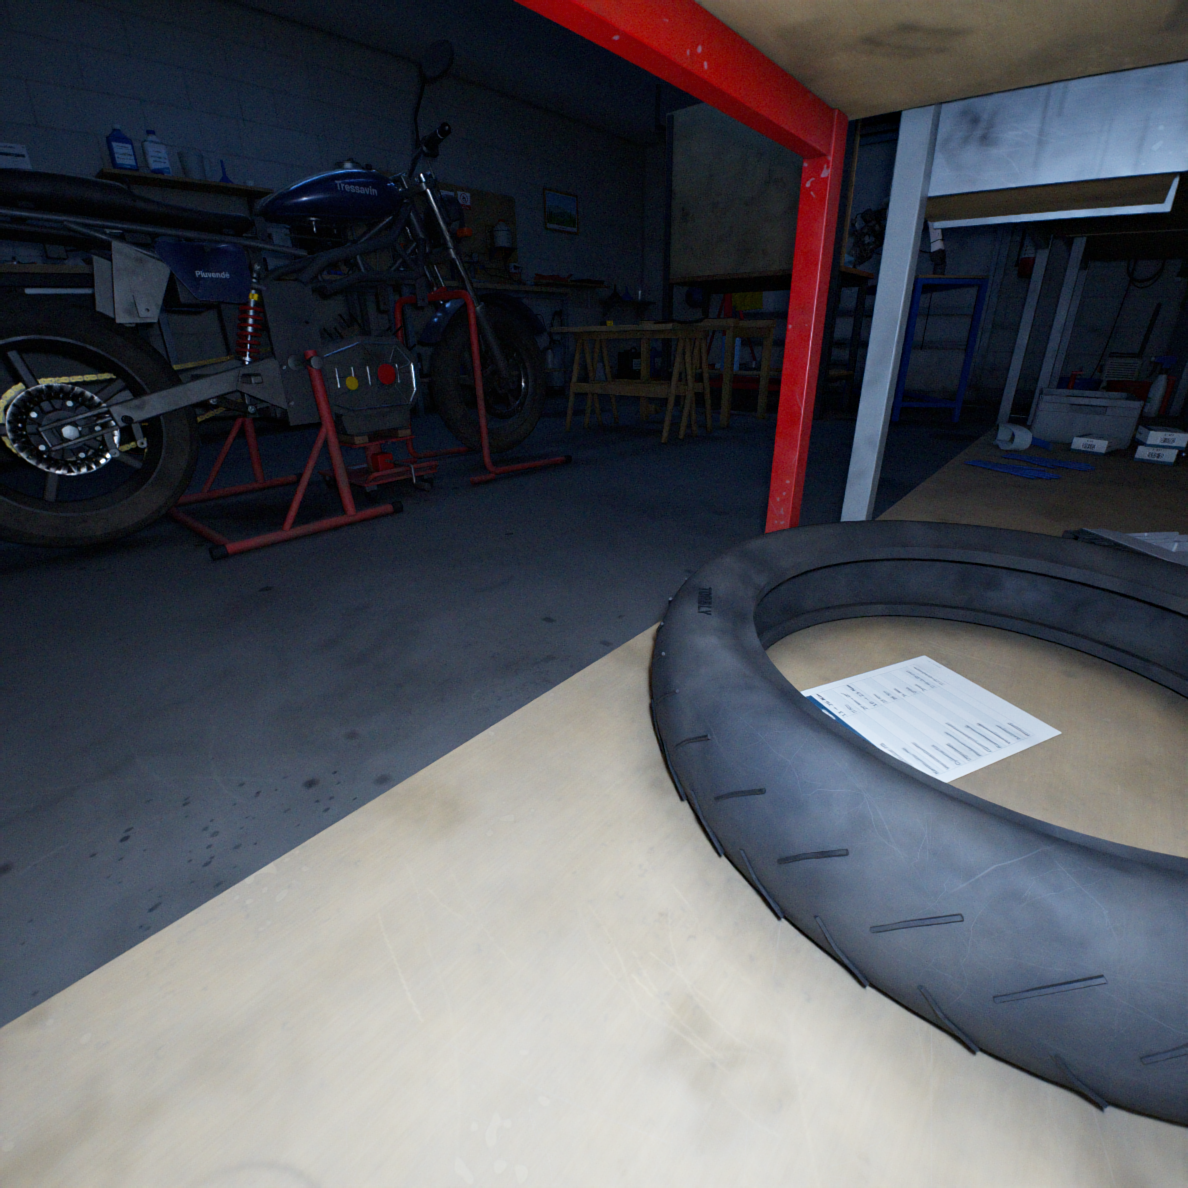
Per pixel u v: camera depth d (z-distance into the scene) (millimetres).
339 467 1619
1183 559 754
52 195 1192
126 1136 238
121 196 1267
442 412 2208
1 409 1359
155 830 626
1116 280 3843
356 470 2077
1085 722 500
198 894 551
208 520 1758
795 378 791
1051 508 1128
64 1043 272
